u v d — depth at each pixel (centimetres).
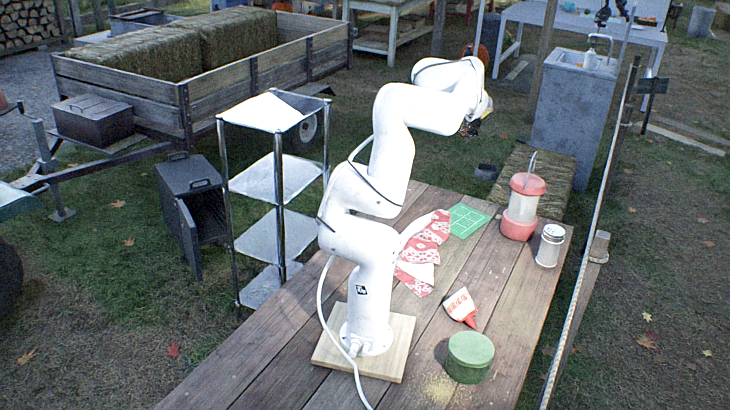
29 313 241.8
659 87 465.4
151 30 378.0
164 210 293.6
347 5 596.6
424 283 146.0
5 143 395.5
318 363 118.6
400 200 106.8
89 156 381.5
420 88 107.2
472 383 116.2
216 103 319.5
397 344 123.8
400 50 672.8
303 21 461.2
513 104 526.1
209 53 398.7
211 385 112.2
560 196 299.8
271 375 115.8
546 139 371.6
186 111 294.8
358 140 429.6
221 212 287.3
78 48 331.0
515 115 499.3
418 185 193.6
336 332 126.1
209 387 111.7
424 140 437.5
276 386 113.3
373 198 105.2
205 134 325.6
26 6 580.9
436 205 182.3
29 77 529.8
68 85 331.7
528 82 593.9
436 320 134.0
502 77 603.4
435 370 119.7
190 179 273.0
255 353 121.0
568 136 363.2
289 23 468.6
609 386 223.6
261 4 699.2
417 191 189.8
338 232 109.2
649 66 611.3
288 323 130.1
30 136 408.2
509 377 118.8
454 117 103.8
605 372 232.8
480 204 184.5
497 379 118.2
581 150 363.3
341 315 131.2
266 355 120.7
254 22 432.4
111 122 295.4
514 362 122.8
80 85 325.7
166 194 277.1
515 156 342.8
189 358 226.6
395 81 563.0
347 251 109.0
